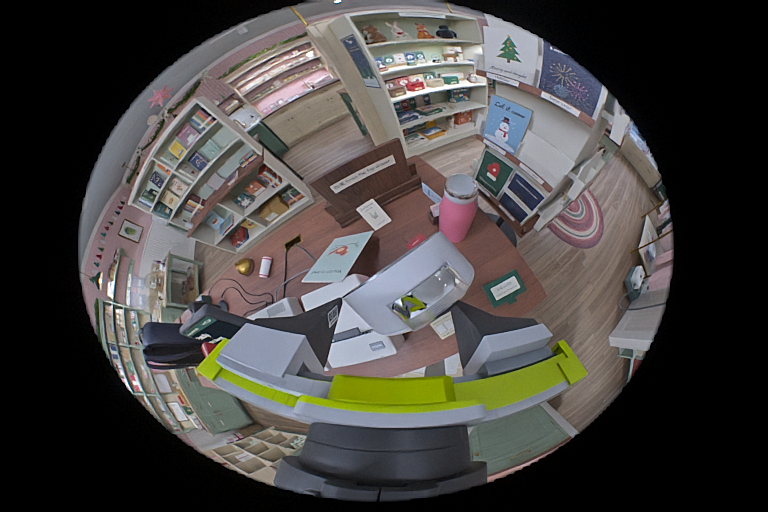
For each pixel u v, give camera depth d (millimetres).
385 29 371
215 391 1055
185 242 2600
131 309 727
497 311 344
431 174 519
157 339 283
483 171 562
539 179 310
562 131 174
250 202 1548
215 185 1222
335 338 308
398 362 367
